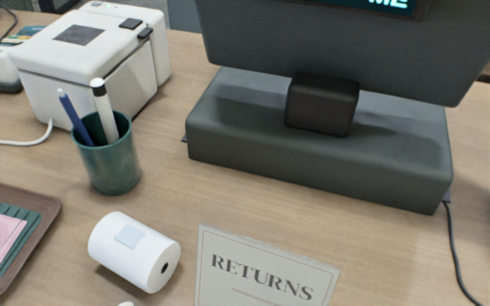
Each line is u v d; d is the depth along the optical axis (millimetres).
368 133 471
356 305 390
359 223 461
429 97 425
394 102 520
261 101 523
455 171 516
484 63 357
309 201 486
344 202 484
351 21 368
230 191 500
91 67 481
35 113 587
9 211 476
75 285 412
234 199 491
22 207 480
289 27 401
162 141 571
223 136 490
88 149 434
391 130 476
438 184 428
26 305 395
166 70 656
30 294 404
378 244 440
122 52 528
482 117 598
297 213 473
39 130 594
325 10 367
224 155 514
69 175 526
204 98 529
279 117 496
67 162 543
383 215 468
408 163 433
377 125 483
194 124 496
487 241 436
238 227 460
